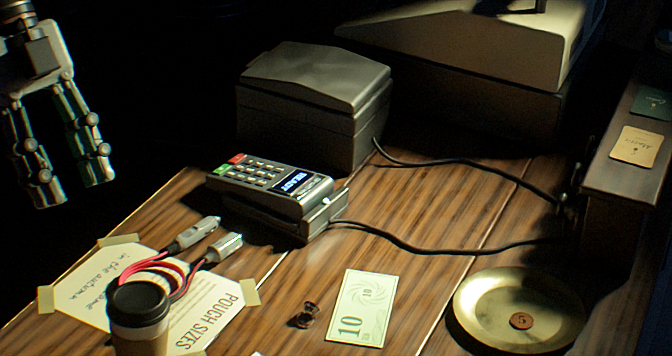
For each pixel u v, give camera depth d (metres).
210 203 1.370
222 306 1.191
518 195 1.495
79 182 2.878
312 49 1.548
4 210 2.550
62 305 1.146
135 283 1.050
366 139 1.497
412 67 1.623
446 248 1.348
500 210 1.455
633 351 1.224
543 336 1.223
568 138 1.663
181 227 1.313
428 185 1.486
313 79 1.459
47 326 1.112
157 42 2.654
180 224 1.319
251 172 1.375
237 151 1.493
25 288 2.447
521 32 1.553
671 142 1.431
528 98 1.585
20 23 0.997
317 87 1.443
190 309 1.177
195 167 1.440
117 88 3.185
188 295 1.198
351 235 1.354
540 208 1.473
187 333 1.141
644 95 1.539
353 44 1.638
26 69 0.988
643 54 1.680
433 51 1.608
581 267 1.361
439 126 1.641
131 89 3.169
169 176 2.975
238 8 2.590
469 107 1.621
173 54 3.134
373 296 1.247
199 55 3.106
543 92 1.578
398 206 1.428
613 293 1.320
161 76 3.181
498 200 1.476
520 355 1.192
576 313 1.261
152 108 2.730
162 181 2.948
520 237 1.403
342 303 1.226
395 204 1.432
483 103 1.611
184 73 3.150
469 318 1.230
